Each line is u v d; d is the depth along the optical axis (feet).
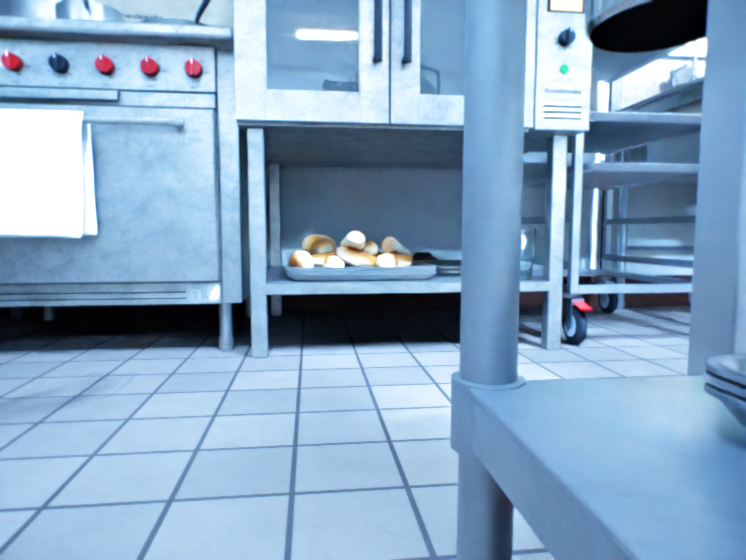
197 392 3.768
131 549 1.905
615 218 8.030
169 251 4.679
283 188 7.391
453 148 5.739
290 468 2.559
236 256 4.914
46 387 3.885
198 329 6.202
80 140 4.284
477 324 1.161
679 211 8.147
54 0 5.690
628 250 8.103
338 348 5.199
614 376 4.201
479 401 1.088
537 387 1.167
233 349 5.149
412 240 7.681
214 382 4.019
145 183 4.603
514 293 1.159
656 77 7.734
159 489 2.349
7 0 5.609
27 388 3.859
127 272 4.652
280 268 6.826
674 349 5.174
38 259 4.553
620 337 5.761
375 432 3.020
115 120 4.343
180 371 4.335
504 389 1.143
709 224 1.734
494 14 1.092
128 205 4.602
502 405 1.045
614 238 8.058
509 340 1.162
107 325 6.459
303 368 4.435
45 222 4.312
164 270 4.689
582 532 0.678
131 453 2.730
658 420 0.963
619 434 0.896
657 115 5.249
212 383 3.993
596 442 0.862
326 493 2.315
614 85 7.310
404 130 4.727
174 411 3.369
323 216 7.493
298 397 3.658
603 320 6.873
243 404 3.508
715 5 1.700
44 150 4.258
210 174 4.662
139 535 1.993
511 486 0.917
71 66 4.521
